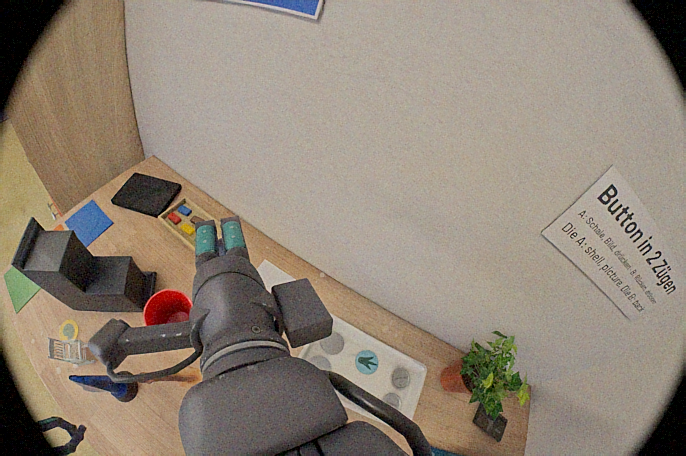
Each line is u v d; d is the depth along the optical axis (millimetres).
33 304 281
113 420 260
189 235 573
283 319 101
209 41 349
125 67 468
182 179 687
